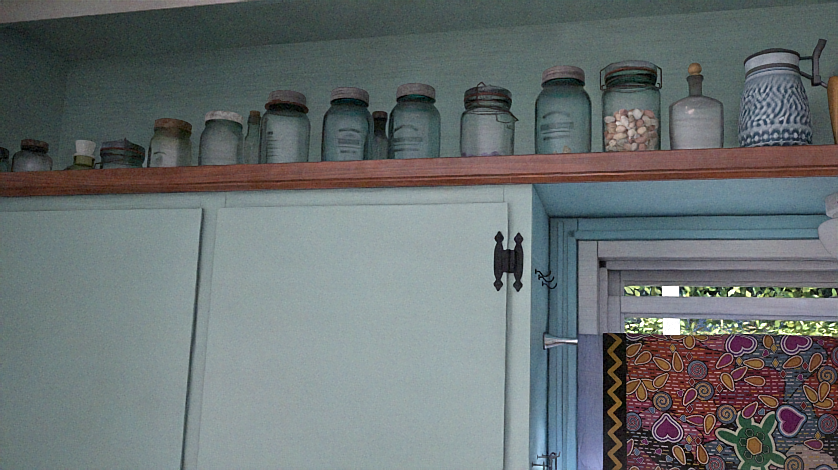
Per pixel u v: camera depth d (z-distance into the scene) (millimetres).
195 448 1376
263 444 1335
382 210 1354
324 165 1380
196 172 1442
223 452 1350
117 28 1778
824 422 1303
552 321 1553
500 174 1298
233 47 1861
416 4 1608
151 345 1420
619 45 1628
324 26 1728
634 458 1370
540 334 1414
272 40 1813
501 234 1293
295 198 1411
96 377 1437
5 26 1668
